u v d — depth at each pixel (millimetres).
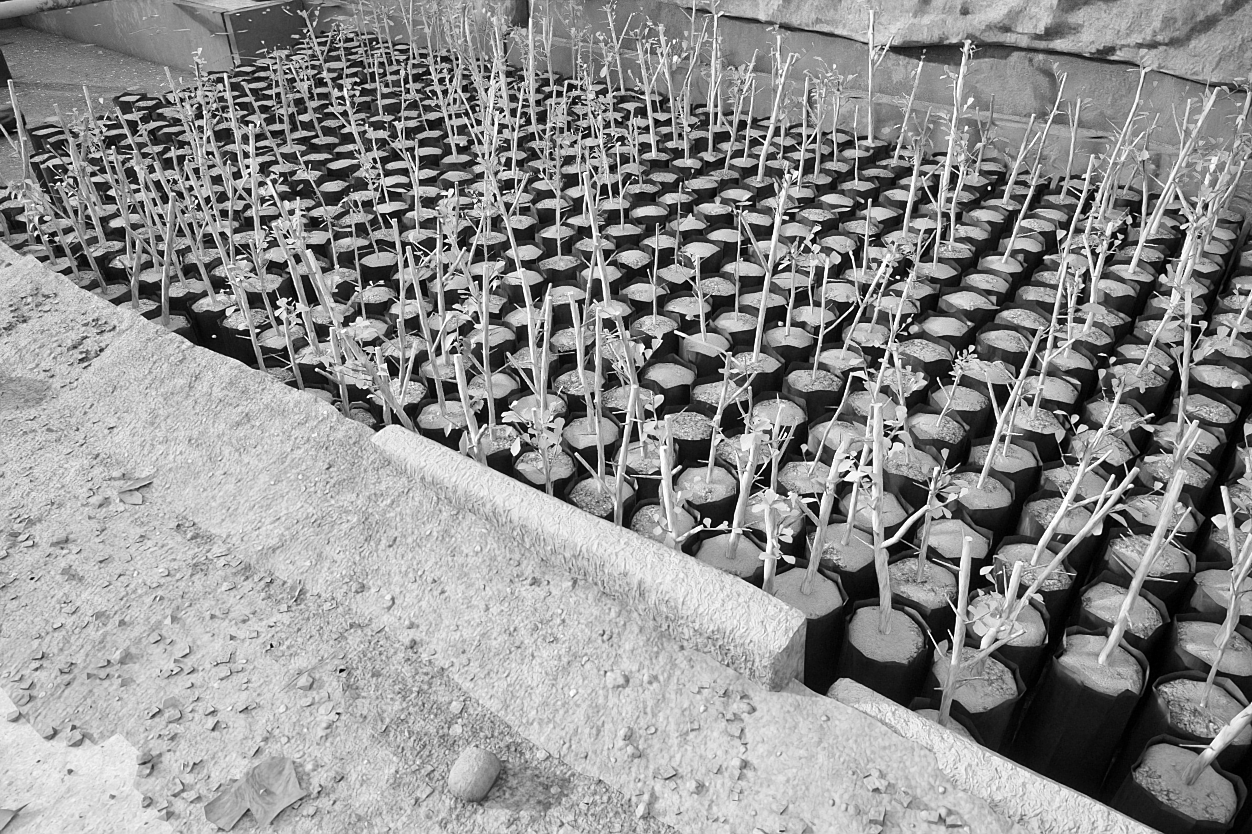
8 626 849
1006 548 1010
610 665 772
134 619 853
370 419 1231
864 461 957
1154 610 942
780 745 703
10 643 831
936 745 689
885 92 2265
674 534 886
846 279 1542
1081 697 861
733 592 754
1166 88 1897
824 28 2252
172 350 1171
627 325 1459
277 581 891
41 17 4003
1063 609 992
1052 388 1261
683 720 732
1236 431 1392
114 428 1097
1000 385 1278
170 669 805
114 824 688
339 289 1552
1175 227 1718
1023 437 1183
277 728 753
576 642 791
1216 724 819
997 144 2072
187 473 1014
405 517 919
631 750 717
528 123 2285
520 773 716
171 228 1357
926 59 2165
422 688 783
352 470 967
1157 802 756
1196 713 828
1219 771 784
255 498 967
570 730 739
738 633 729
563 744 733
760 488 1091
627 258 1634
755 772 695
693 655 770
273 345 1393
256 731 751
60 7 3095
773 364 1329
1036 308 1451
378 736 745
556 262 1627
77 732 750
